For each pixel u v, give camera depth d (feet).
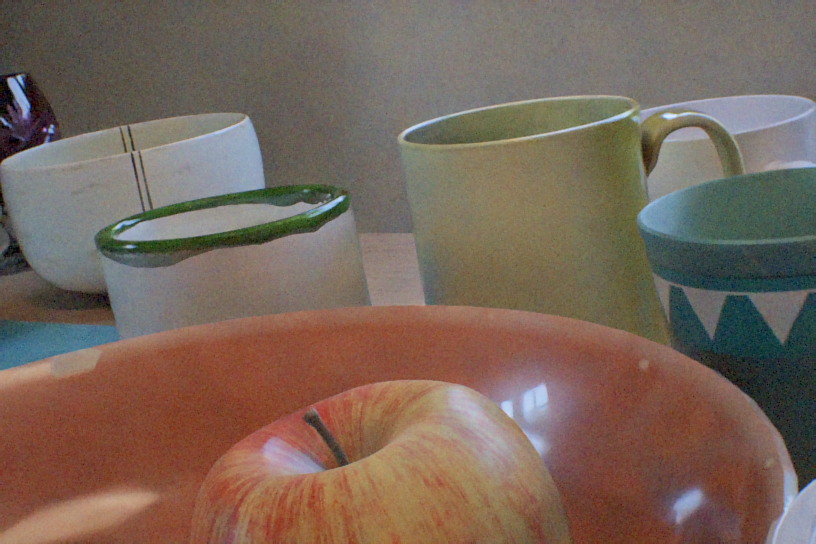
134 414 1.167
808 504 0.533
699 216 1.172
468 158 1.295
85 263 2.267
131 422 1.165
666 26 3.790
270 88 4.826
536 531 0.748
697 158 1.653
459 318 1.102
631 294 1.349
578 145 1.286
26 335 2.210
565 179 1.290
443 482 0.725
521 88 4.158
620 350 0.965
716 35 3.705
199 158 2.265
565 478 0.986
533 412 1.033
